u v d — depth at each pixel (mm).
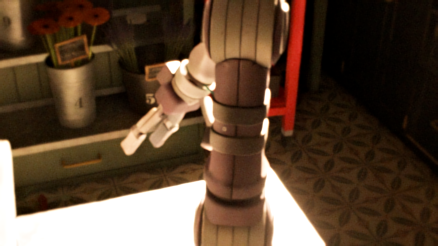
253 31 381
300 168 2204
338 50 2636
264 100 419
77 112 2003
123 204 906
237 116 413
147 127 659
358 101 2657
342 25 2556
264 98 417
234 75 401
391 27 2190
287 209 898
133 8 2388
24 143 1957
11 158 1950
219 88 413
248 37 383
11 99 2125
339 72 2666
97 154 2066
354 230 1898
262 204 456
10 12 1987
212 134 433
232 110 412
